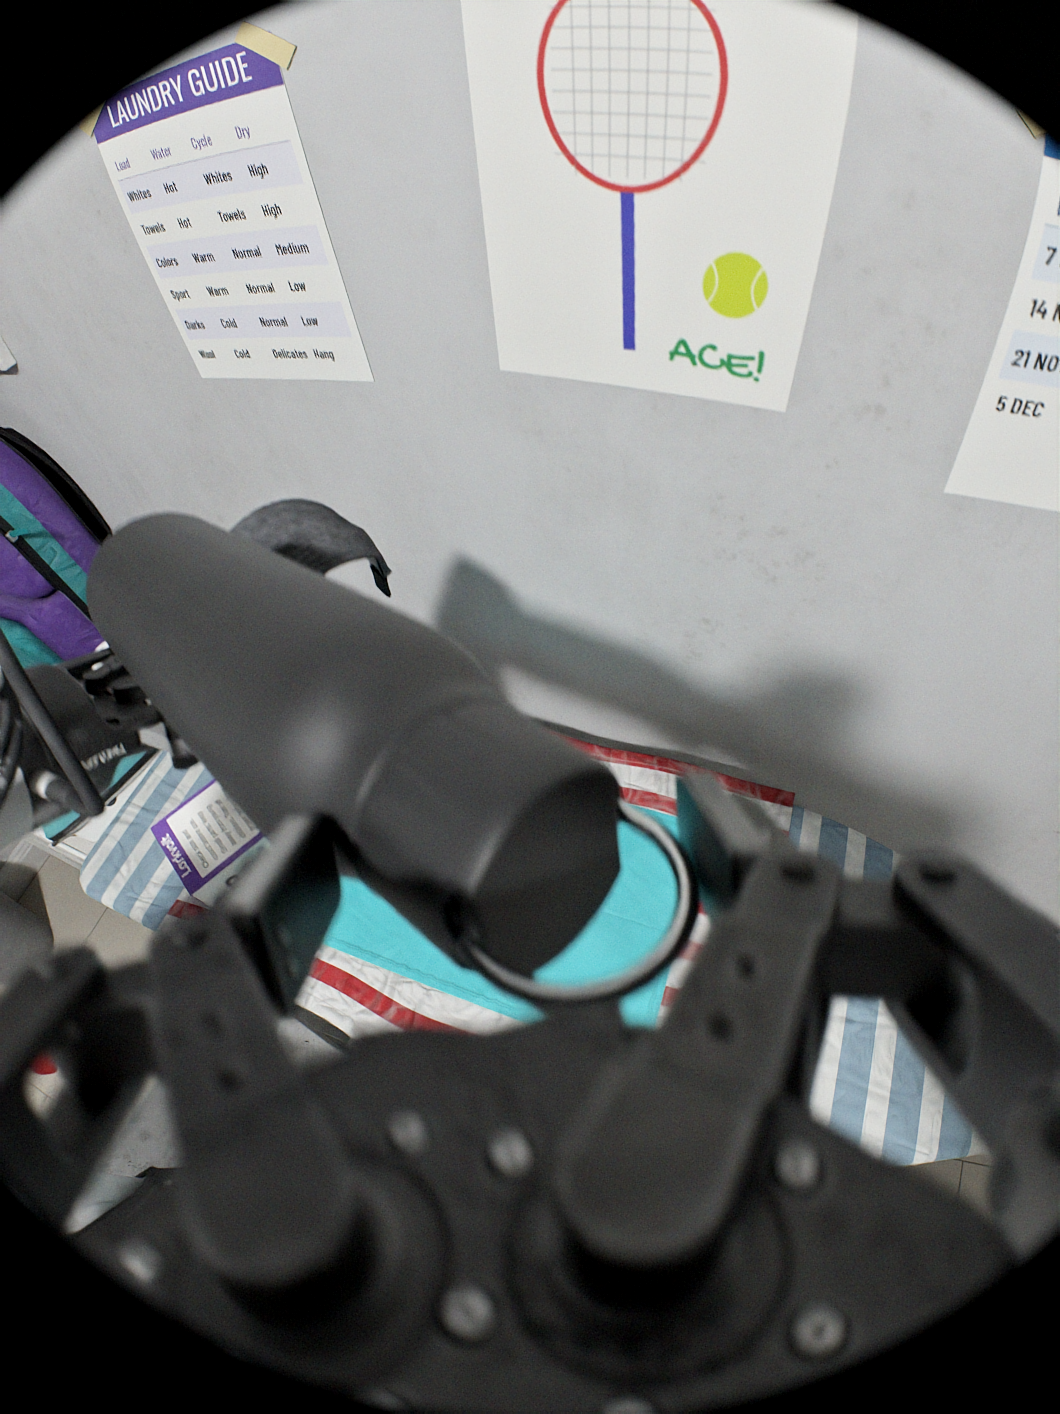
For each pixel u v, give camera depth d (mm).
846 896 91
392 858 120
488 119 368
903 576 539
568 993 105
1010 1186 50
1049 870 799
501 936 118
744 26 286
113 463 797
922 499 478
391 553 753
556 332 474
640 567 637
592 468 564
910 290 370
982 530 478
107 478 829
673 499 560
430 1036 69
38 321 630
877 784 783
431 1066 64
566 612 729
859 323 397
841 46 278
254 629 157
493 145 381
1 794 240
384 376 559
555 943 134
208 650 162
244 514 790
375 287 491
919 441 444
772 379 447
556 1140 54
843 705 693
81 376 682
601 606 701
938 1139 510
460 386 542
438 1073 63
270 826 143
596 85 336
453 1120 57
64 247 539
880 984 86
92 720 287
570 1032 67
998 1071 65
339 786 130
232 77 378
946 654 587
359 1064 64
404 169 410
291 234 472
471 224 429
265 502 757
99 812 248
